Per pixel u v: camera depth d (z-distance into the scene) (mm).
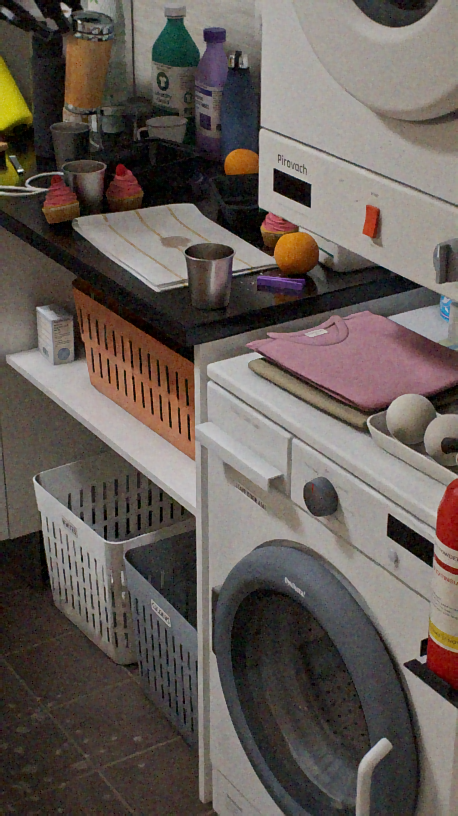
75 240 2464
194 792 2568
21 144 2980
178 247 2416
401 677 1914
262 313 2197
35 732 2716
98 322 2614
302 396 2010
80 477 3046
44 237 2479
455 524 1503
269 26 1955
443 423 1819
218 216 2574
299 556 2006
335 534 1952
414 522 1784
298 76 1926
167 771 2618
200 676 2429
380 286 2306
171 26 2887
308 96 1918
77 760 2645
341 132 1876
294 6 1832
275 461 2030
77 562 2897
